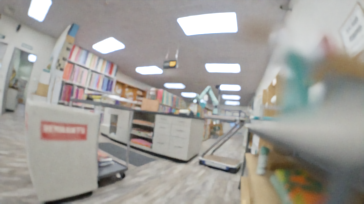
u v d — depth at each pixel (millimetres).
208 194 1322
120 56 4496
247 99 9763
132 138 3037
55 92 2119
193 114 2580
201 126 3066
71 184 660
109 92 5143
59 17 1823
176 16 2363
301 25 1193
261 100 2952
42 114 512
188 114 2625
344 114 63
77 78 3661
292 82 214
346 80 189
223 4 1889
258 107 3531
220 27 2546
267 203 427
